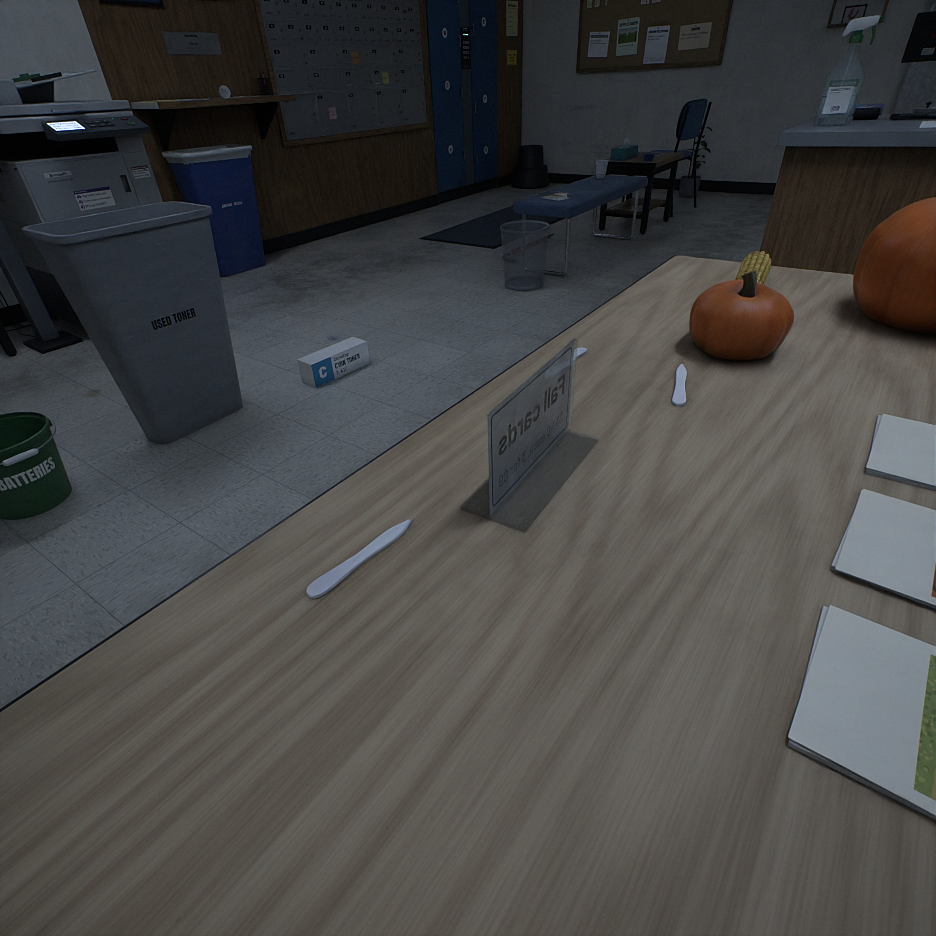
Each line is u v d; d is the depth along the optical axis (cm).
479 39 565.0
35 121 259.5
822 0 472.6
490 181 651.8
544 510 53.9
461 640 41.9
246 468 199.4
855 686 37.2
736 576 46.0
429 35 513.3
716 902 28.4
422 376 255.0
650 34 548.8
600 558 48.3
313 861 30.6
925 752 33.6
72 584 156.1
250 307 343.6
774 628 41.7
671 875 29.4
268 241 446.4
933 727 34.9
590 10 568.7
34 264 302.8
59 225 184.1
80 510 183.4
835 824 31.1
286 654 41.6
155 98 356.6
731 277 109.2
